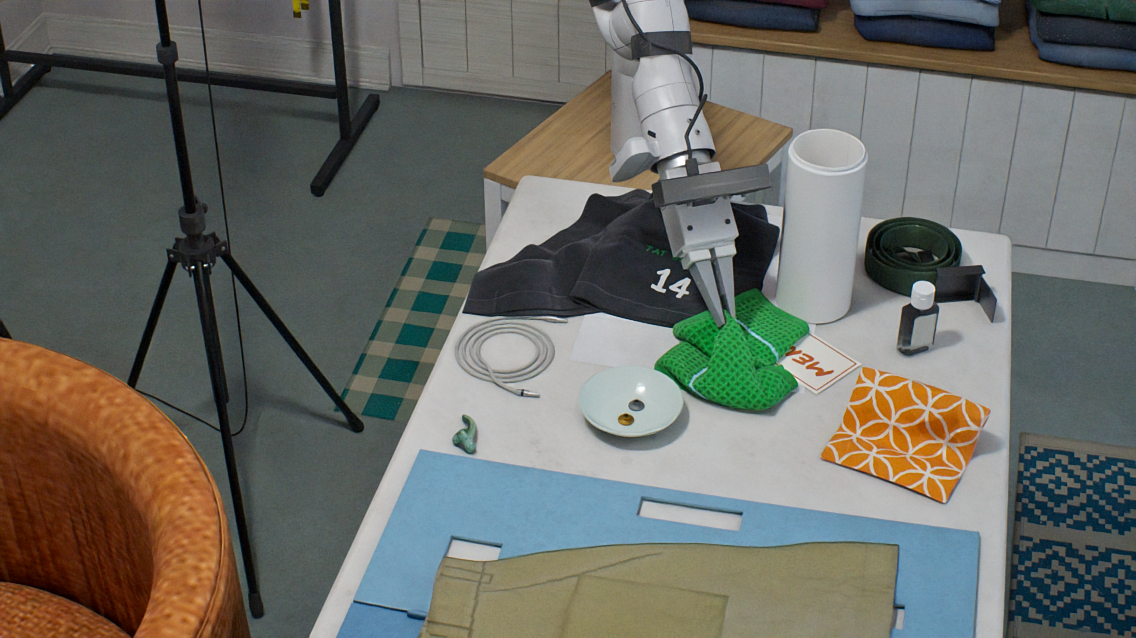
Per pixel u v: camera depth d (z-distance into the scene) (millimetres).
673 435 1629
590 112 2440
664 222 1759
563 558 1473
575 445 1618
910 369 1708
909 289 1807
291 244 3188
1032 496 2557
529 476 1571
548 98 3613
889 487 1557
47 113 3627
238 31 3734
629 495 1547
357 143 3503
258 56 3740
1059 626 2317
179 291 3059
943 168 2988
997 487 1551
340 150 3418
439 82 3660
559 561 1470
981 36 2855
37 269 3119
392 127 3557
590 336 1765
